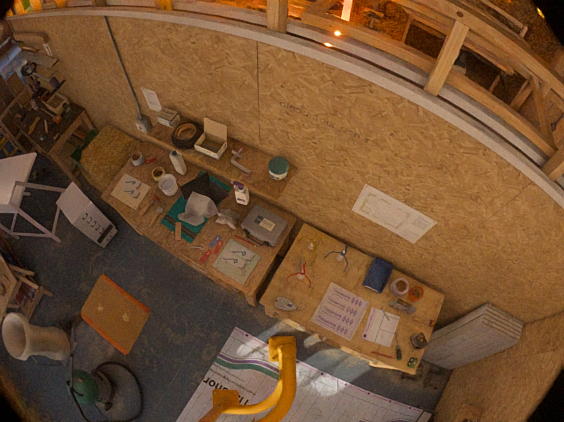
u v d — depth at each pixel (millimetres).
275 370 2381
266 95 1289
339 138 1285
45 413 1892
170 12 1068
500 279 1390
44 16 1453
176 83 1534
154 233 2063
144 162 2321
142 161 2314
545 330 1272
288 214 2145
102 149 2357
